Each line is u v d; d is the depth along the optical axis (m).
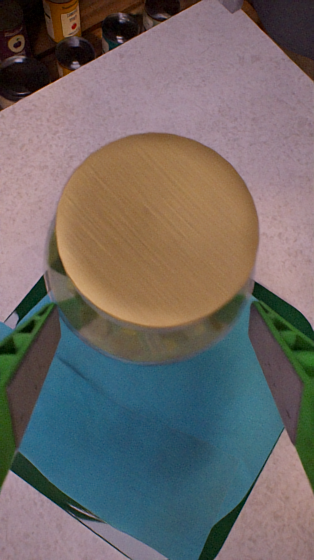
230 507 0.338
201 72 0.484
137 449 0.338
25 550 0.330
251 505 0.358
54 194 0.419
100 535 0.334
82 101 0.454
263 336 0.156
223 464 0.335
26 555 0.329
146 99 0.465
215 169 0.143
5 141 0.430
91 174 0.139
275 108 0.481
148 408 0.361
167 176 0.142
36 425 0.326
